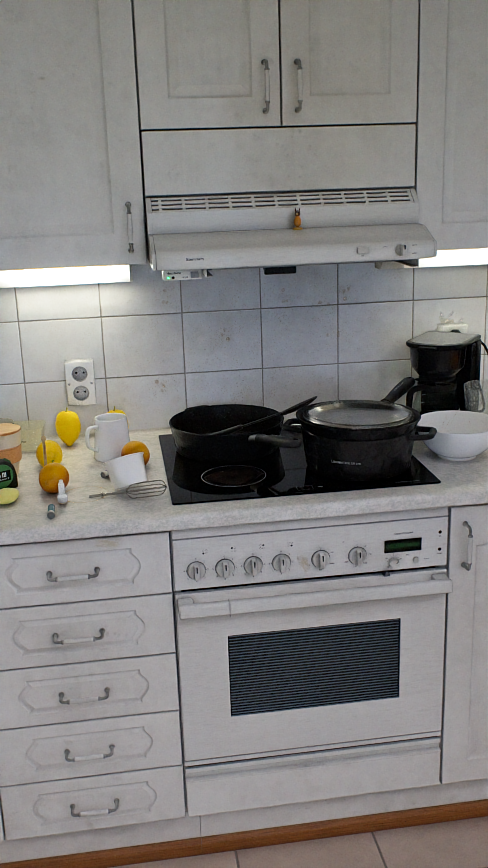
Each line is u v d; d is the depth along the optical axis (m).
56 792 2.001
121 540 1.861
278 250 1.851
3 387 2.337
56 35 1.831
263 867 2.129
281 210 1.960
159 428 2.429
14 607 1.874
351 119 1.963
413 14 1.923
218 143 1.935
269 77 1.914
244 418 2.356
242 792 2.072
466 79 1.977
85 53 1.848
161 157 1.926
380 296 2.422
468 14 1.940
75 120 1.880
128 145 1.909
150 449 2.266
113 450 2.170
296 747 2.059
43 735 1.956
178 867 2.137
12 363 2.324
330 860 2.144
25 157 1.885
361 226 1.975
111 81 1.870
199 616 1.875
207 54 1.884
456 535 1.974
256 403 2.451
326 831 2.210
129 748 1.997
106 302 2.318
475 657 2.072
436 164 2.018
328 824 2.209
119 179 1.925
